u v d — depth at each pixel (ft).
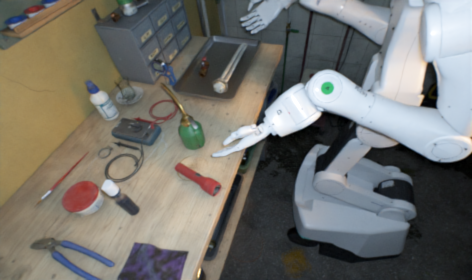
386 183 3.954
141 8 3.114
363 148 3.016
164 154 2.659
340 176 3.590
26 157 2.524
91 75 3.058
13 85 2.284
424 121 1.727
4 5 2.045
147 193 2.378
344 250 4.190
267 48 3.821
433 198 5.258
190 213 2.227
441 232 4.823
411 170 5.701
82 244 2.108
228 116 2.959
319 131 6.586
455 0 1.191
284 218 5.177
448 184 5.435
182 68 3.624
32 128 2.522
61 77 2.701
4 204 2.390
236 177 4.602
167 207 2.276
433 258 4.549
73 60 2.793
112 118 3.017
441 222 4.941
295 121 1.922
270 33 6.182
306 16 5.609
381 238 3.839
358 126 2.642
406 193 3.738
